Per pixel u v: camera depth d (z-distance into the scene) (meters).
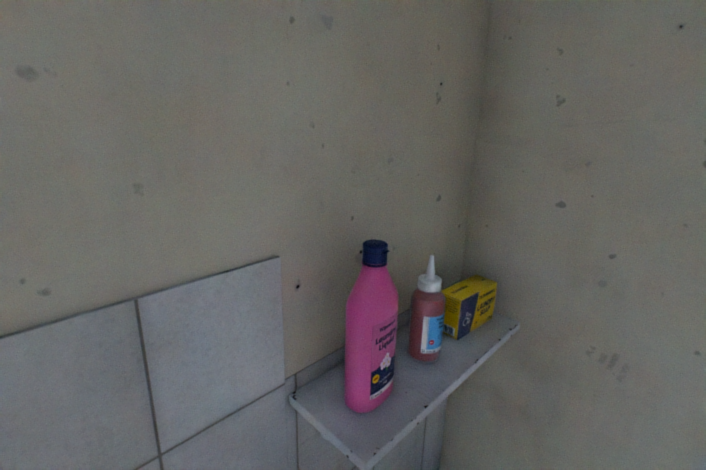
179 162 0.380
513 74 0.730
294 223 0.502
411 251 0.721
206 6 0.366
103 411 0.371
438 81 0.665
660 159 0.595
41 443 0.339
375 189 0.606
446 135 0.721
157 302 0.386
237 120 0.414
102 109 0.325
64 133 0.310
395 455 0.856
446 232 0.802
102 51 0.316
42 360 0.326
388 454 0.831
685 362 0.619
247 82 0.413
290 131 0.466
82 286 0.342
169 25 0.347
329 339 0.605
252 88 0.418
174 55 0.355
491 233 0.823
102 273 0.352
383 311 0.496
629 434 0.699
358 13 0.503
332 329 0.605
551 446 0.813
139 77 0.339
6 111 0.282
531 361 0.811
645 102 0.595
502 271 0.821
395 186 0.641
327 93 0.495
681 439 0.642
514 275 0.803
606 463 0.738
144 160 0.357
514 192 0.771
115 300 0.365
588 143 0.661
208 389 0.453
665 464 0.666
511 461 0.892
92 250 0.342
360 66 0.526
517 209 0.772
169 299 0.395
